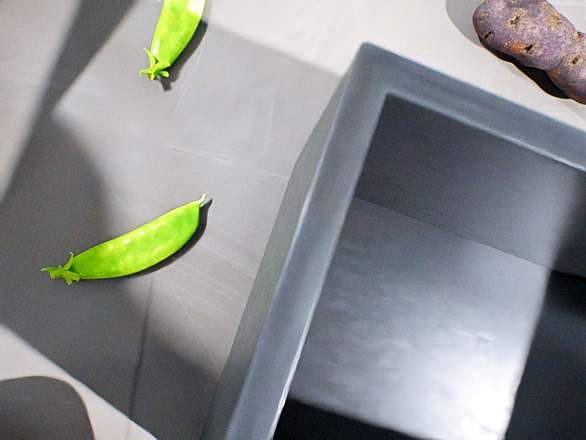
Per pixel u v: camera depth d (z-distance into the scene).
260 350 0.087
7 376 0.209
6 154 0.212
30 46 0.215
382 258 0.223
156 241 0.214
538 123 0.097
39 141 0.214
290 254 0.089
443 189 0.153
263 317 0.096
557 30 0.218
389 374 0.221
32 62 0.215
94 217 0.216
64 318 0.213
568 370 0.234
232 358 0.168
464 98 0.095
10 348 0.209
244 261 0.225
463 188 0.144
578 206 0.123
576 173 0.102
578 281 0.236
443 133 0.105
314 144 0.126
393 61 0.093
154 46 0.218
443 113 0.094
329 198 0.090
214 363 0.222
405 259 0.224
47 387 0.211
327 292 0.218
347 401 0.218
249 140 0.228
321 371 0.217
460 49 0.245
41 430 0.210
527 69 0.250
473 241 0.229
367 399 0.219
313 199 0.090
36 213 0.213
